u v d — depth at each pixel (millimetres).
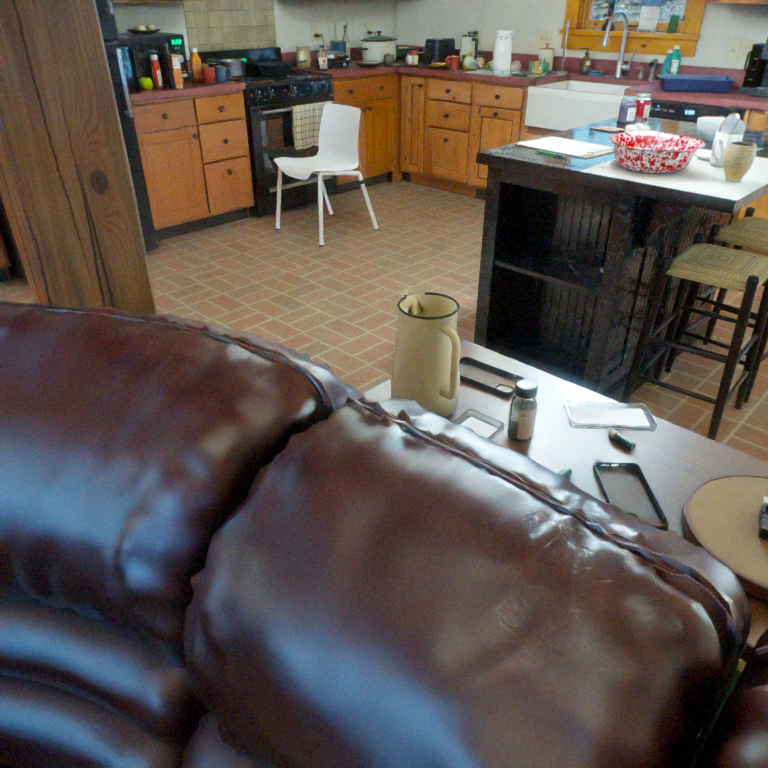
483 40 5259
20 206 989
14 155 951
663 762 449
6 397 832
